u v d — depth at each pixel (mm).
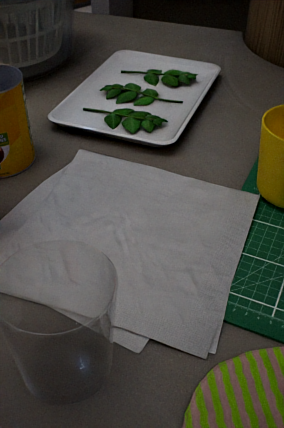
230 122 635
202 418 329
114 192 516
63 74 744
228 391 344
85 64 771
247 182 532
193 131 618
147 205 500
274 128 498
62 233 468
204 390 345
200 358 369
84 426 330
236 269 435
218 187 513
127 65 754
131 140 582
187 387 351
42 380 355
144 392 348
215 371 357
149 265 436
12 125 511
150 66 751
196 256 443
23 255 444
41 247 453
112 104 660
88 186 524
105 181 531
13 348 376
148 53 760
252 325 389
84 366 364
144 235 466
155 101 666
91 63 774
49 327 391
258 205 502
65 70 755
